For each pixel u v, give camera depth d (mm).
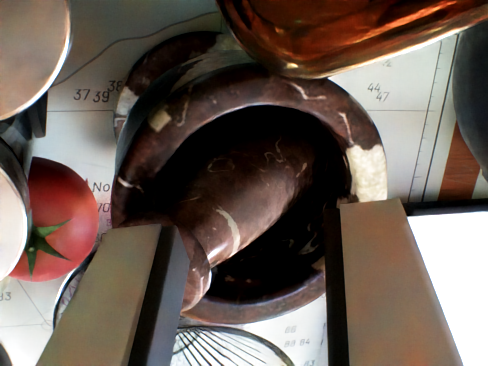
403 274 60
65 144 296
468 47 300
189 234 189
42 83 146
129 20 279
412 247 63
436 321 54
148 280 68
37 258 267
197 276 188
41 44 141
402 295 58
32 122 202
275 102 205
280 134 240
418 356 52
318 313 389
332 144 245
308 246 256
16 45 140
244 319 243
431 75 335
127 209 208
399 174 359
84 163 303
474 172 374
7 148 165
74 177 273
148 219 189
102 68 285
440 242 366
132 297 65
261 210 219
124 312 63
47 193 259
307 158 244
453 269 379
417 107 342
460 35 329
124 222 194
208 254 202
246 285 249
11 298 325
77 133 296
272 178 225
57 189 261
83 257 279
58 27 141
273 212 227
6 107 146
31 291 327
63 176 267
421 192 369
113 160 307
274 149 232
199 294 193
